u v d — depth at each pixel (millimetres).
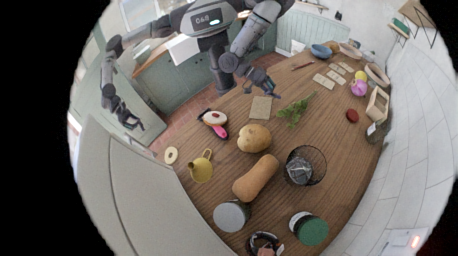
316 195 275
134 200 84
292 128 377
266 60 2124
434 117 82
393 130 297
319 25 1301
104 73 108
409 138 178
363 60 661
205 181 296
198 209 254
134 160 140
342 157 323
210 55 485
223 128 352
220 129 347
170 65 1088
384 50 826
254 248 192
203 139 361
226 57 288
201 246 133
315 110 410
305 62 567
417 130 149
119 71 502
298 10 1319
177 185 249
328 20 1134
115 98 158
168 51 1008
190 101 1656
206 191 283
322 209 254
